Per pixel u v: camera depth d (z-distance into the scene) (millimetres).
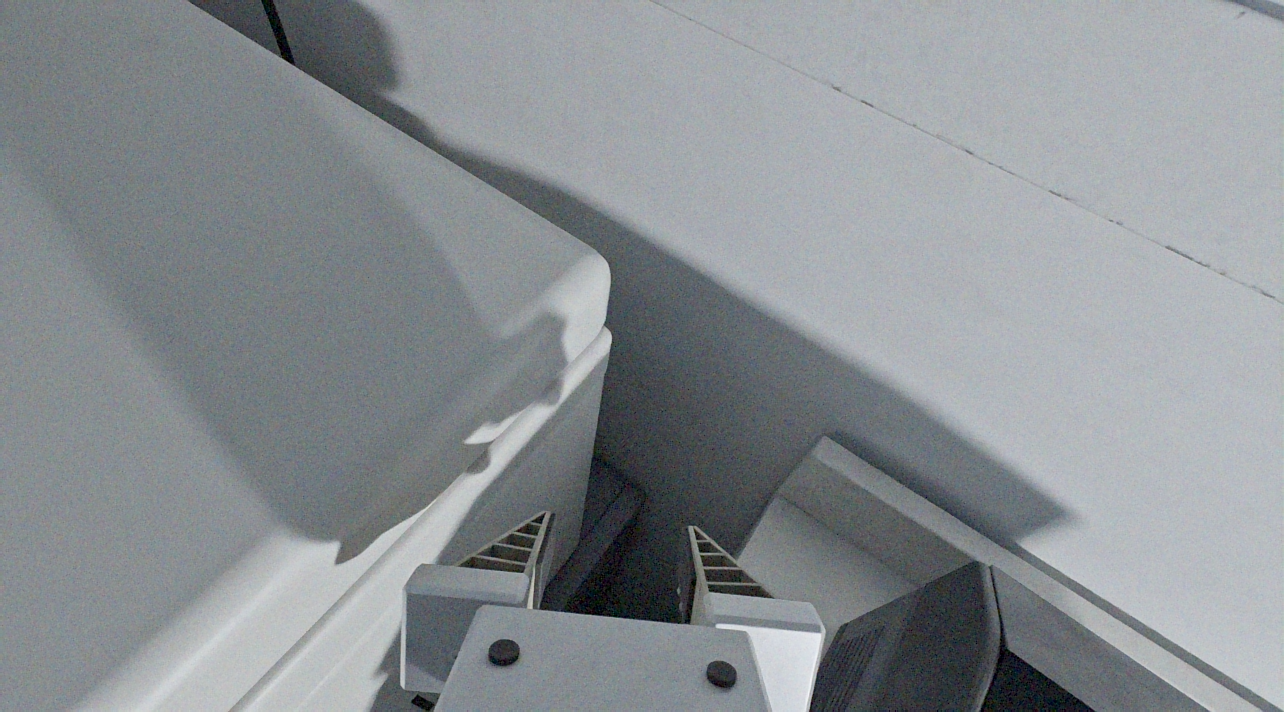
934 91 196
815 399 347
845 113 229
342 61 397
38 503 150
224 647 146
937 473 329
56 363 171
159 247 197
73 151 215
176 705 141
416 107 383
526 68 308
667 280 353
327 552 161
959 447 307
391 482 171
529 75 309
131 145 220
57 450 158
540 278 210
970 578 228
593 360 261
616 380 466
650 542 660
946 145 216
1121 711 185
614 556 617
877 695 236
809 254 282
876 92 206
